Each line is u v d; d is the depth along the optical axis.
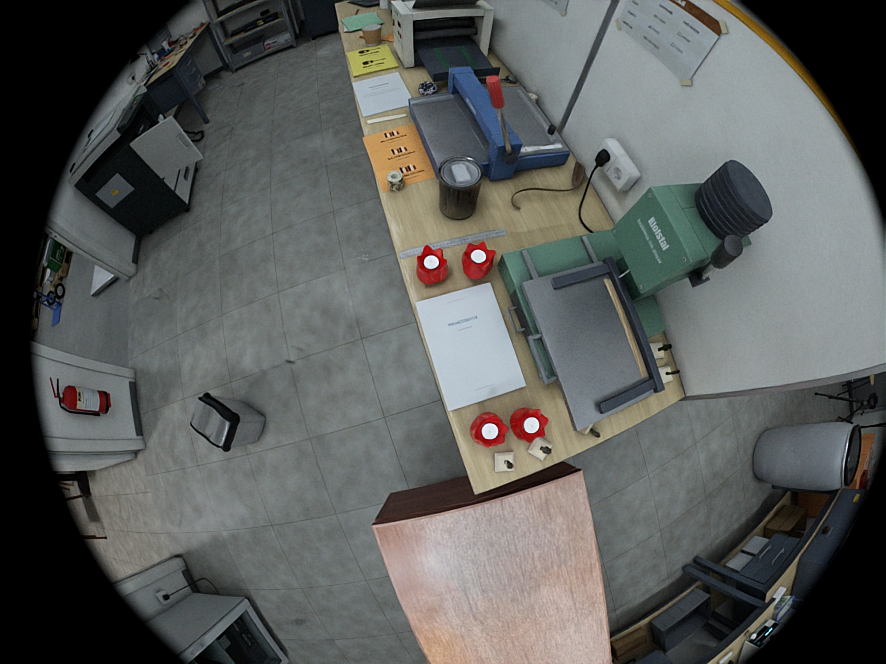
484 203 0.926
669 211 0.429
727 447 1.690
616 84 0.654
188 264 1.700
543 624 0.785
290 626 1.221
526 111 0.953
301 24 2.538
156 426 1.430
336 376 1.631
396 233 0.882
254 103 2.096
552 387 0.816
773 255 0.437
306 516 1.438
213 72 2.233
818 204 0.283
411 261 0.865
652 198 0.445
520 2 0.772
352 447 1.554
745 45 0.238
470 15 0.862
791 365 0.443
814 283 0.348
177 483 1.365
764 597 0.715
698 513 1.573
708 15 0.258
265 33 2.135
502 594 0.812
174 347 1.566
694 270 0.506
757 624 0.577
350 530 1.445
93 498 1.123
